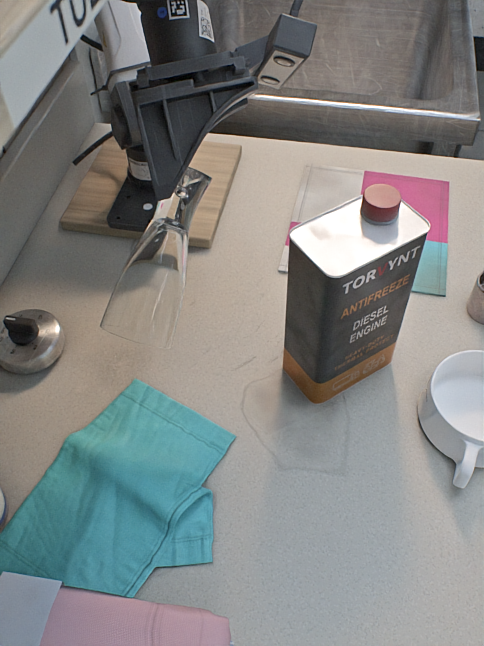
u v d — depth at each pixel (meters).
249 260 0.764
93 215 0.796
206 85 0.516
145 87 0.486
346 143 1.029
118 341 0.691
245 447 0.609
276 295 0.729
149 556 0.537
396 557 0.540
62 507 0.563
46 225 0.809
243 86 0.508
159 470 0.584
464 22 1.089
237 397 0.644
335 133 1.017
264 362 0.670
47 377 0.663
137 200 0.797
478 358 0.627
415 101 0.938
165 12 0.492
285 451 0.605
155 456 0.599
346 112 0.940
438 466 0.593
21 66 0.120
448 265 0.754
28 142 0.760
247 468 0.595
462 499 0.572
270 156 0.891
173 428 0.618
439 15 1.221
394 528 0.556
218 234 0.794
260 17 1.324
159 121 0.506
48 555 0.537
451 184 0.847
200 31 0.501
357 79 1.389
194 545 0.547
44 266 0.764
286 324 0.603
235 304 0.721
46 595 0.425
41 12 0.124
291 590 0.525
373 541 0.550
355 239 0.513
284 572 0.534
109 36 0.691
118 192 0.823
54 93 0.822
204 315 0.712
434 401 0.583
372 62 1.353
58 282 0.747
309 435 0.615
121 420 0.626
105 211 0.800
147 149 0.502
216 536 0.555
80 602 0.423
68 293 0.736
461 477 0.552
